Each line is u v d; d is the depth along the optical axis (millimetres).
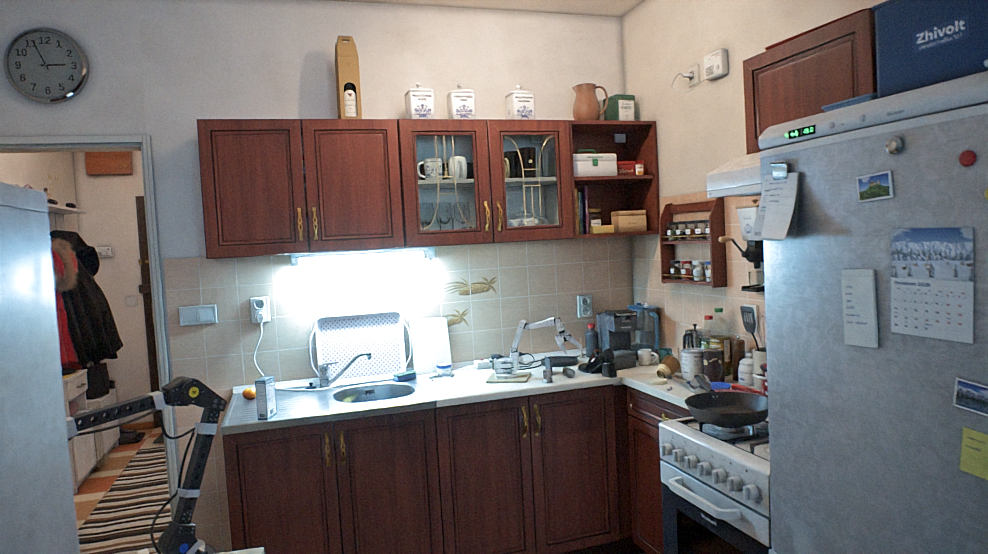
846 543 1312
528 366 3138
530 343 3325
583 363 2983
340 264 3023
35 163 4512
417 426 2588
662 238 3078
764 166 1489
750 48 2510
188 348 2834
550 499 2774
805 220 1370
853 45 1690
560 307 3369
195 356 2844
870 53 1634
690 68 2871
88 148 2735
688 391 2486
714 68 2669
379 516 2552
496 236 2924
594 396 2816
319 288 2998
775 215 1425
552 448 2770
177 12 2783
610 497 2856
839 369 1305
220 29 2838
